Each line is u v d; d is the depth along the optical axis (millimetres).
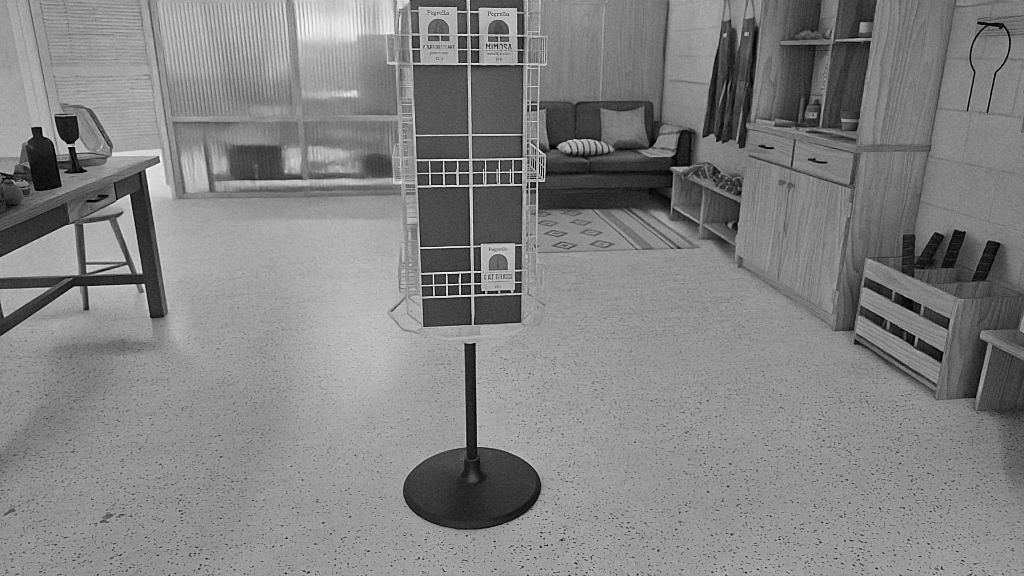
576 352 3044
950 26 2927
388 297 3710
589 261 4384
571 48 6137
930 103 3018
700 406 2585
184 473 2149
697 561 1793
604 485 2106
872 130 3019
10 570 1743
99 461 2208
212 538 1863
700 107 5586
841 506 2017
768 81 3952
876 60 2927
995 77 2715
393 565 1771
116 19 6077
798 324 3382
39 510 1971
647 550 1831
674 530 1909
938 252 3051
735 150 4990
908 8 2879
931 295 2650
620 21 6126
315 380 2765
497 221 1729
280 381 2754
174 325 3308
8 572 1736
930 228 3094
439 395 2652
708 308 3586
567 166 5554
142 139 6428
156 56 5770
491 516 1928
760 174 3915
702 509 1999
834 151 3203
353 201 6094
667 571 1758
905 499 2051
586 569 1762
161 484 2094
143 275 3327
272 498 2032
